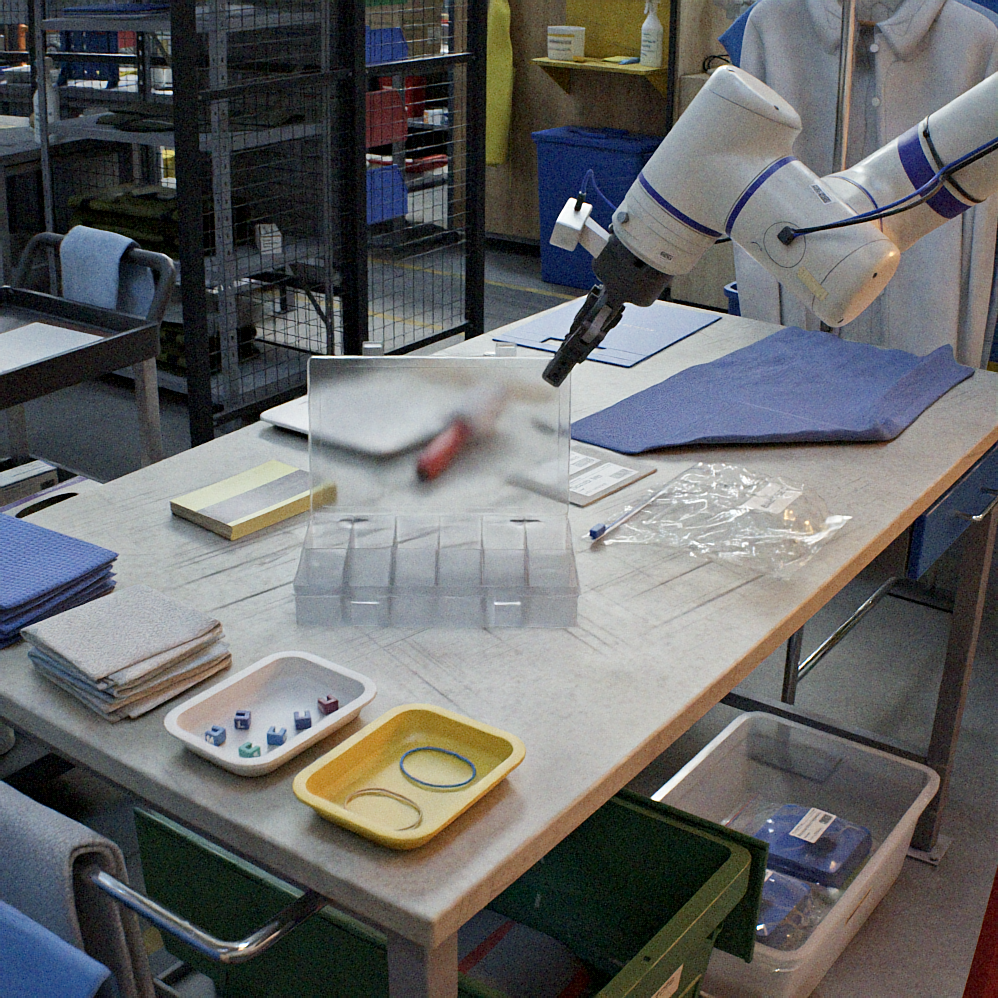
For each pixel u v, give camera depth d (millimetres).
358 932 1560
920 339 2344
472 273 4901
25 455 2617
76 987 887
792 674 2617
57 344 2282
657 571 1479
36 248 2506
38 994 893
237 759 1104
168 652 1225
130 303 2427
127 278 2422
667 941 1564
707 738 2755
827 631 3158
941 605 3258
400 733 1175
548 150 5659
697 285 5326
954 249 2253
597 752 1167
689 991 1754
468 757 1153
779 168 1285
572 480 1692
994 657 3043
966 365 2331
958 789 2580
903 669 3000
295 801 1096
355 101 4169
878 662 3028
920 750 2367
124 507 1612
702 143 1300
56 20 4162
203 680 1262
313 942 1618
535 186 6102
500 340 2206
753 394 1993
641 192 1349
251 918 1680
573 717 1217
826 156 2398
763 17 2333
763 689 2927
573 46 5542
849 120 2214
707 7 5124
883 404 1929
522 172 6117
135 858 2368
